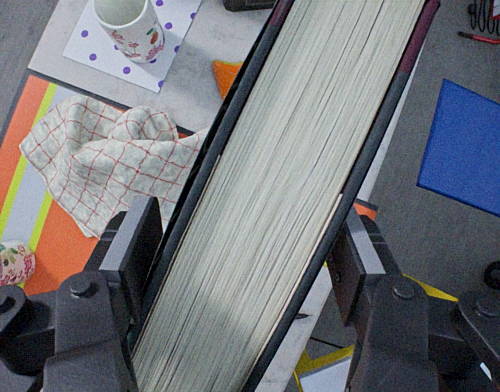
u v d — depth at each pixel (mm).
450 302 75
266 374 505
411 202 1289
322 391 551
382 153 517
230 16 499
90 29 482
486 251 1316
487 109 1312
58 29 480
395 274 84
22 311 65
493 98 1316
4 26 1173
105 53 484
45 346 68
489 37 1314
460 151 1302
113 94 487
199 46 496
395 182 1284
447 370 71
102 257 87
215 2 497
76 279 71
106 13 405
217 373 95
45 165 468
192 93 495
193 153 446
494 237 1319
